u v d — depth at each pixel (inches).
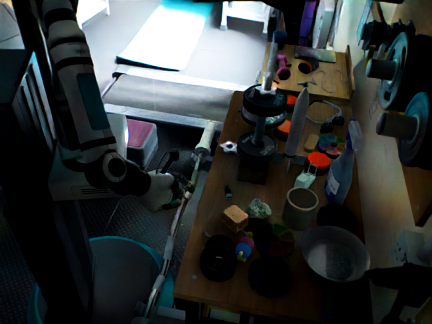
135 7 176.66
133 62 140.58
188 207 92.56
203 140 70.60
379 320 42.04
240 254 40.70
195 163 67.21
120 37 154.20
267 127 53.76
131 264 68.65
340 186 47.14
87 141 31.98
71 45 31.55
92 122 32.02
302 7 78.41
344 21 101.64
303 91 47.06
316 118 63.41
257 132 48.56
